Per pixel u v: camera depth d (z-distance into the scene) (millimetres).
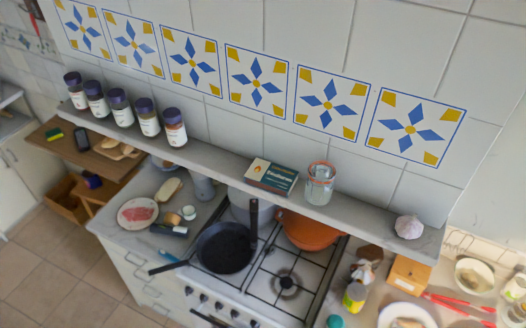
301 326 1466
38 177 2735
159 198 1781
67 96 2208
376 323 1435
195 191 1798
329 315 1453
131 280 2060
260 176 857
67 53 971
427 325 1407
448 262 1606
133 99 975
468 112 592
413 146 680
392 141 693
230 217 1796
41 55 2042
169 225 1661
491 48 516
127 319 2339
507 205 930
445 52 547
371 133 702
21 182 2621
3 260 2595
